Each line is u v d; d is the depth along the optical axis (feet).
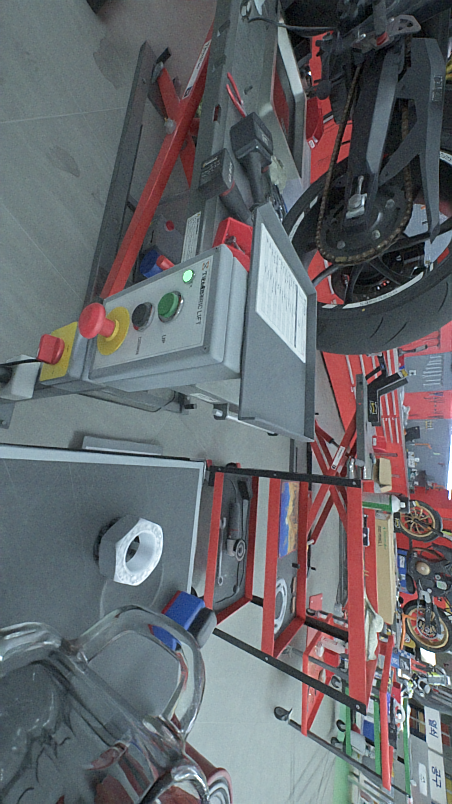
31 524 0.619
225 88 2.551
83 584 0.708
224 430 6.178
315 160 8.304
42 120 3.308
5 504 0.582
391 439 15.737
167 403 4.592
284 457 8.981
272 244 1.016
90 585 0.723
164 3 5.232
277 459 8.510
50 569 0.646
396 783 12.898
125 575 0.688
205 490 5.511
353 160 2.296
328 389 14.345
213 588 4.286
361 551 3.309
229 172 2.083
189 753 0.727
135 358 0.899
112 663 0.763
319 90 2.526
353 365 13.125
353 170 2.272
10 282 2.951
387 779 5.969
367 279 2.750
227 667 5.825
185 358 0.766
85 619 0.708
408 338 2.183
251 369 0.842
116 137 4.173
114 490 0.794
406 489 18.932
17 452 0.606
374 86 2.352
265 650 3.659
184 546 1.019
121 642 0.789
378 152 2.204
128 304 1.004
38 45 3.317
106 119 4.044
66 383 1.318
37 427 3.093
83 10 3.832
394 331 2.124
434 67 2.152
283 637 4.138
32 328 3.102
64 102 3.541
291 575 4.662
